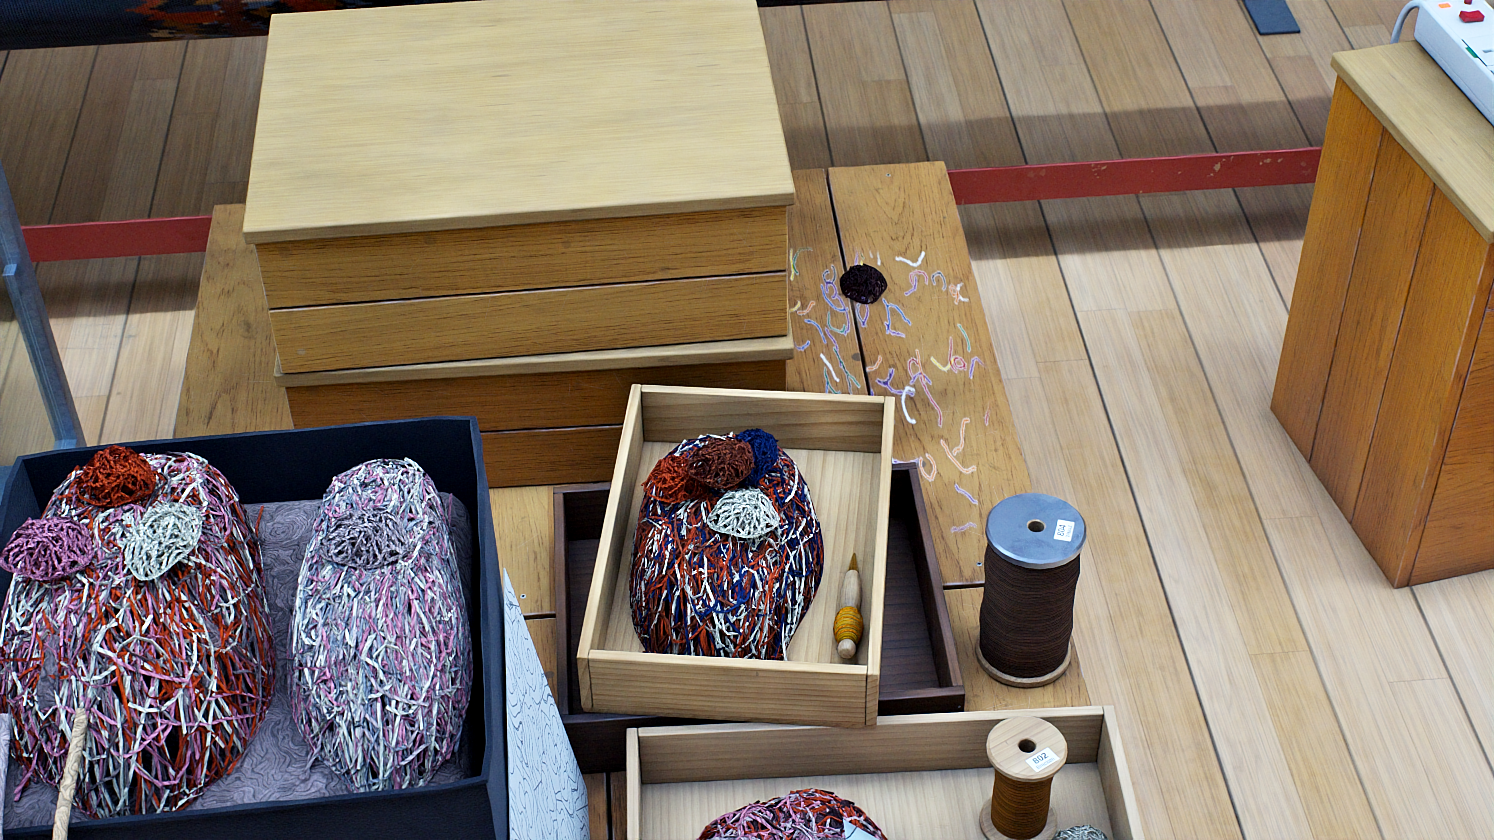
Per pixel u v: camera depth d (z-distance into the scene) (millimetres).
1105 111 2861
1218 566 2210
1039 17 3048
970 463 1932
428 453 1497
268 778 1285
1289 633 2137
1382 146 2036
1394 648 2119
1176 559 2219
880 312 2101
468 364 1811
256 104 2909
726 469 1639
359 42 1905
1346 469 2236
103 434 2397
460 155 1767
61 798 1211
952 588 1821
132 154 2822
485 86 1846
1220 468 2323
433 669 1287
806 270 2155
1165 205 2695
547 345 1810
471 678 1341
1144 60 2956
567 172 1745
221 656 1286
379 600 1285
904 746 1636
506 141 1781
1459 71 2026
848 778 1654
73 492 1321
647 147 1771
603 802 1646
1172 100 2878
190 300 2580
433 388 1833
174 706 1251
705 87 1839
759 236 1755
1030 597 1656
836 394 1810
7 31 2189
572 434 1879
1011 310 2539
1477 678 2088
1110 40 2997
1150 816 1967
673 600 1635
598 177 1739
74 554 1261
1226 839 1946
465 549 1453
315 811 1232
